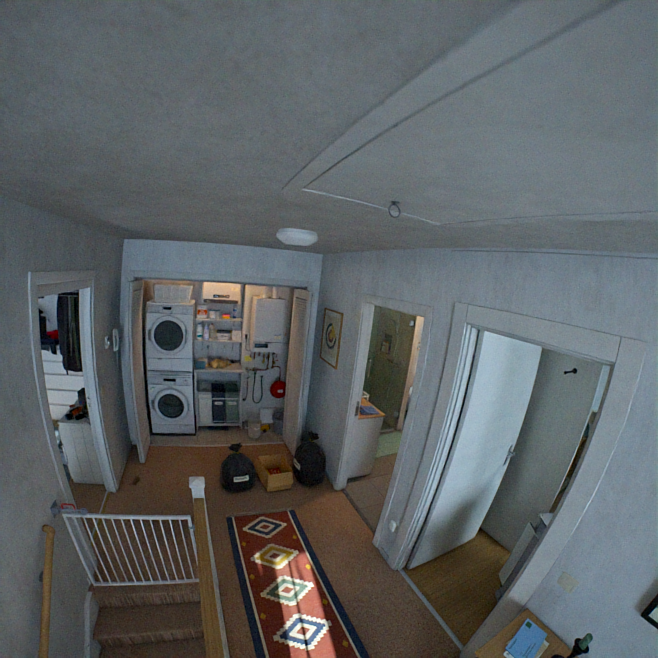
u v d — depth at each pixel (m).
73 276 1.543
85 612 1.107
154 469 2.760
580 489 0.836
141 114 0.394
